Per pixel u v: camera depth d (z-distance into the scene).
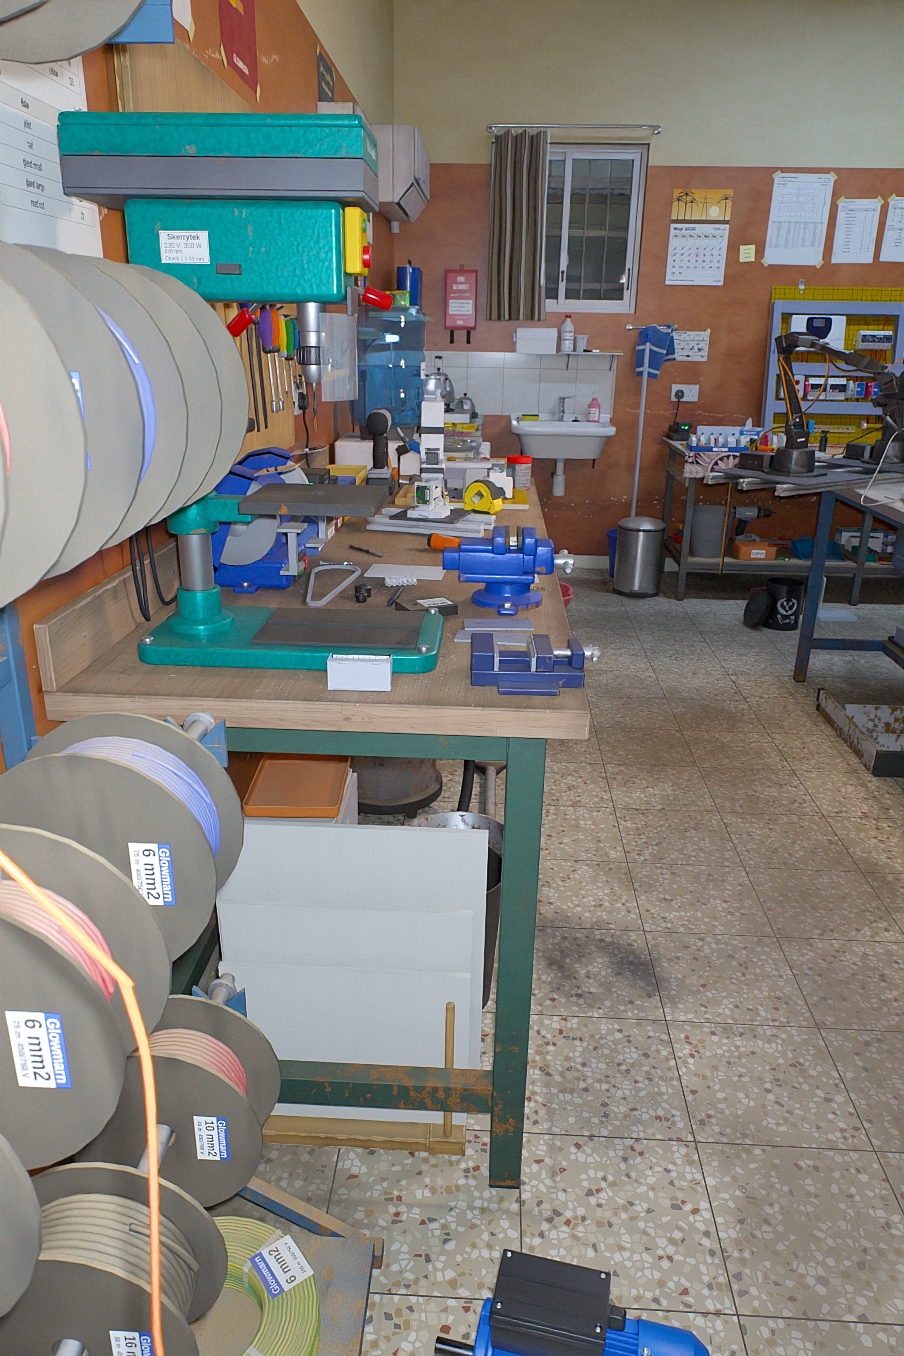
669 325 4.934
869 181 4.724
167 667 1.284
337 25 3.093
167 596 1.586
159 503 0.704
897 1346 1.267
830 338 4.865
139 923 0.671
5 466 0.431
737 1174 1.524
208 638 1.317
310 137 1.082
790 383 3.094
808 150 4.689
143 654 1.287
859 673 3.841
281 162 1.092
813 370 4.909
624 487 5.323
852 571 4.761
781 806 2.731
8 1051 0.603
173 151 1.094
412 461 3.185
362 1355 1.244
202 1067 0.973
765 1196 1.485
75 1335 0.786
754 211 4.797
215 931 1.812
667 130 4.689
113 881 0.659
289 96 2.445
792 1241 1.412
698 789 2.825
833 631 4.392
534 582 1.759
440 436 2.194
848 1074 1.736
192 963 1.694
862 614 4.675
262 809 1.734
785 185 4.748
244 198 1.128
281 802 1.792
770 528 5.363
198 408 0.765
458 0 4.540
